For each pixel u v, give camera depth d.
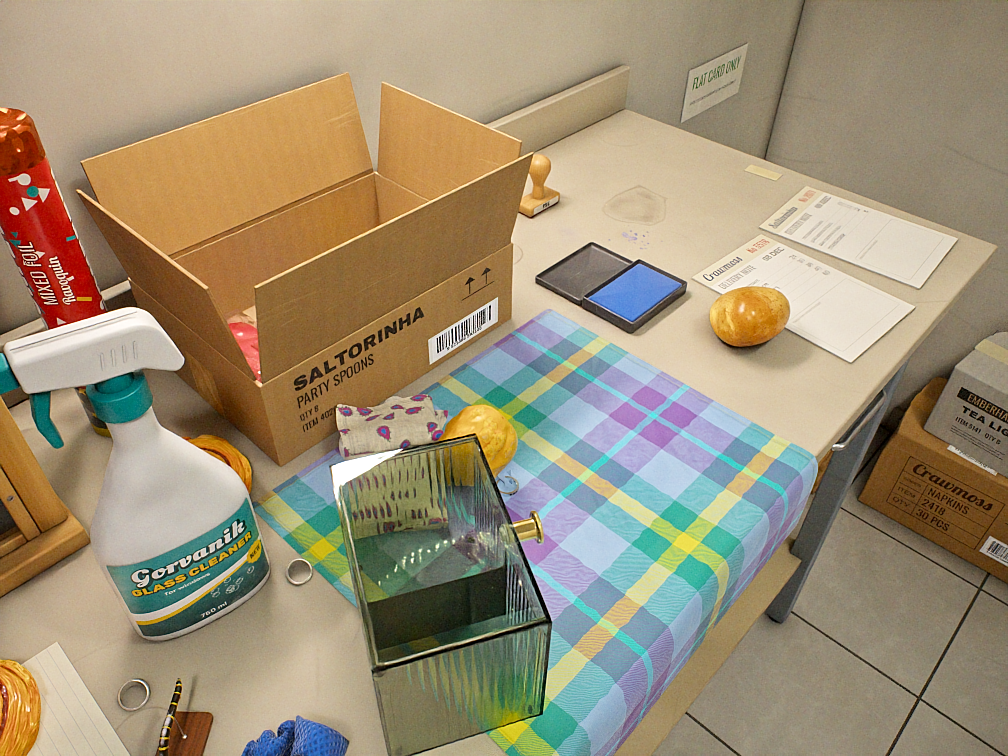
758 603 1.397
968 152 1.594
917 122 1.633
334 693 0.561
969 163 1.602
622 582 0.633
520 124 1.140
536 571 0.639
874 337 0.871
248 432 0.733
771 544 0.733
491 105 1.105
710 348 0.856
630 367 0.828
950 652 1.570
